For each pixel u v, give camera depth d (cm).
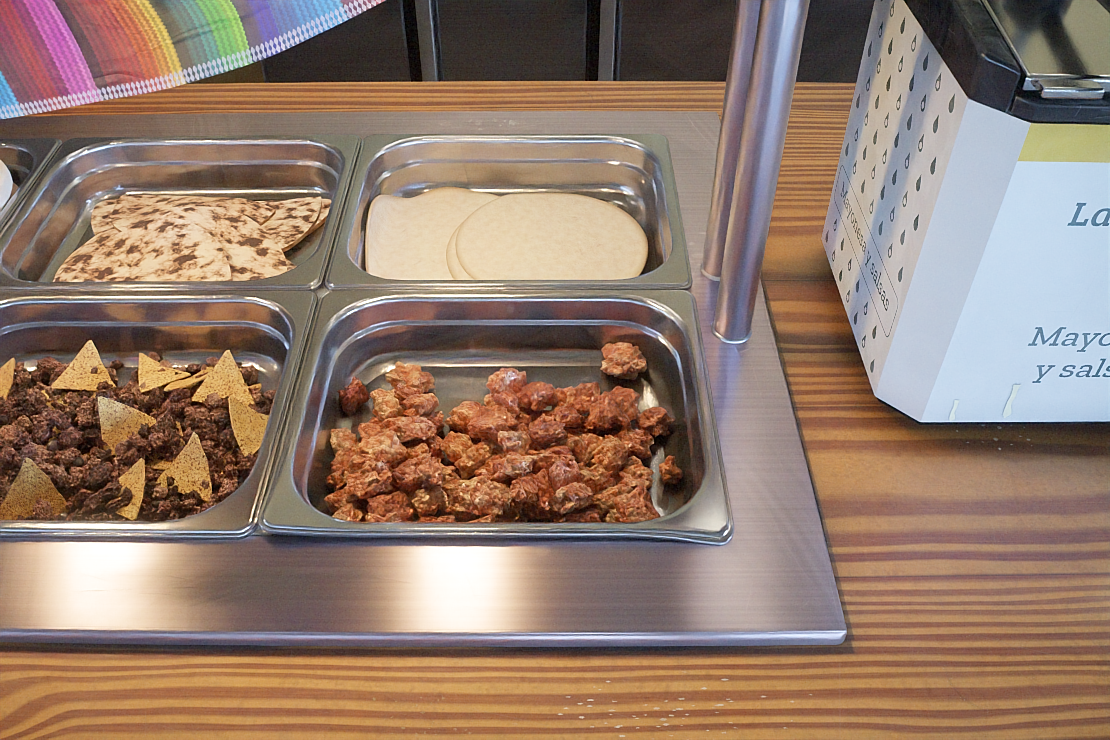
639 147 101.6
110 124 106.3
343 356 82.6
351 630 60.5
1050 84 53.3
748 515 67.1
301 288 84.4
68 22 44.7
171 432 75.9
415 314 84.4
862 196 76.9
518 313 84.3
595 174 104.9
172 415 77.4
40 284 84.6
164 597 62.2
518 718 57.6
